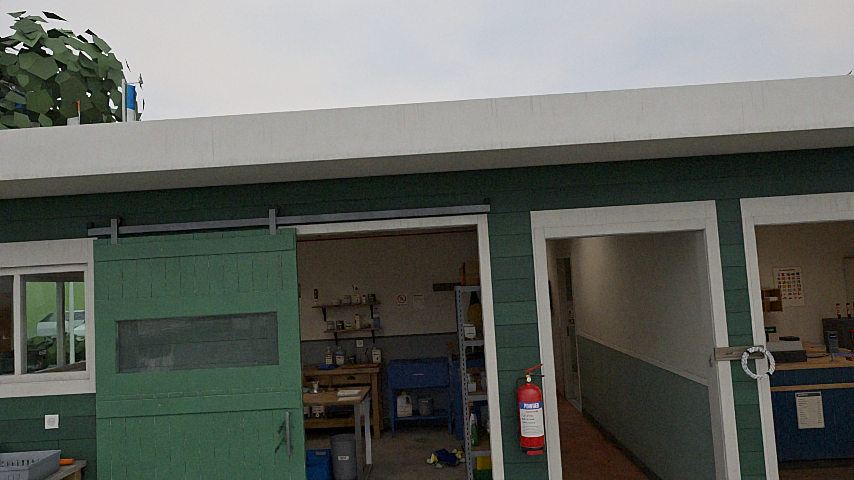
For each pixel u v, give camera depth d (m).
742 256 3.555
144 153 3.066
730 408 3.488
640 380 5.110
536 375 3.441
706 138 3.132
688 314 4.020
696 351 3.926
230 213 3.668
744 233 3.561
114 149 3.072
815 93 2.983
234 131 3.060
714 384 3.557
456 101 3.036
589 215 3.597
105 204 3.695
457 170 3.637
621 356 5.628
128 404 3.533
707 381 3.769
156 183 3.500
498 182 3.630
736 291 3.544
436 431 7.012
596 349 6.557
